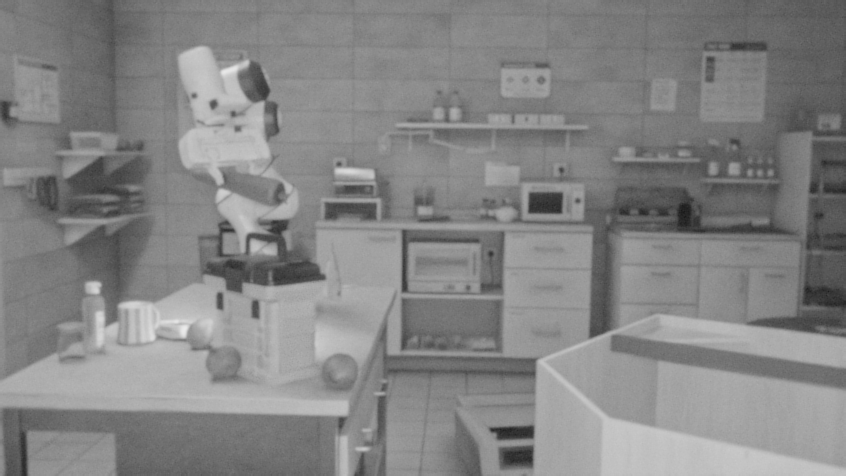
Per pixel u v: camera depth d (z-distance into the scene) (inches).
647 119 205.60
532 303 192.50
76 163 182.14
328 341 86.06
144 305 85.53
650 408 86.06
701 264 188.60
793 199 193.42
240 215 100.31
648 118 205.57
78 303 191.21
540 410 66.07
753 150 205.33
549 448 63.69
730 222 206.61
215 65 73.15
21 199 165.27
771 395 80.33
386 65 206.82
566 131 206.33
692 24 202.91
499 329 209.57
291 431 67.70
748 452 47.14
